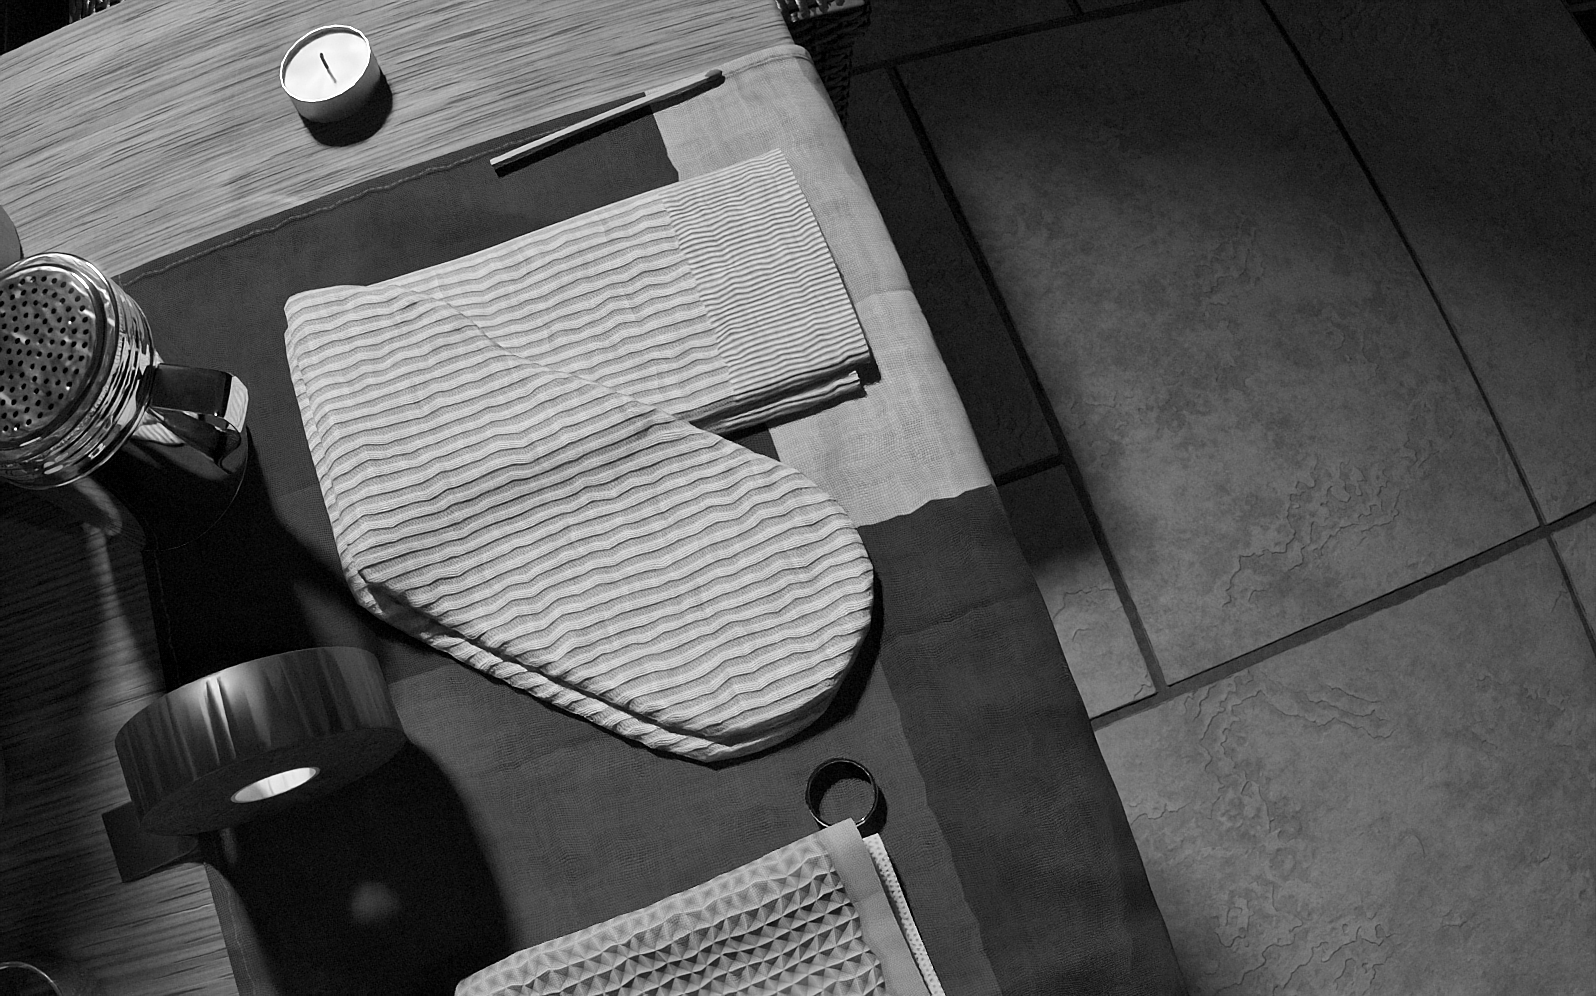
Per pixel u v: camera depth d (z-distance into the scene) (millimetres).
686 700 368
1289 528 1303
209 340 414
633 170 434
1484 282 1399
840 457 401
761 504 387
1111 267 1396
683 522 385
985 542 390
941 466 397
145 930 353
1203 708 1242
